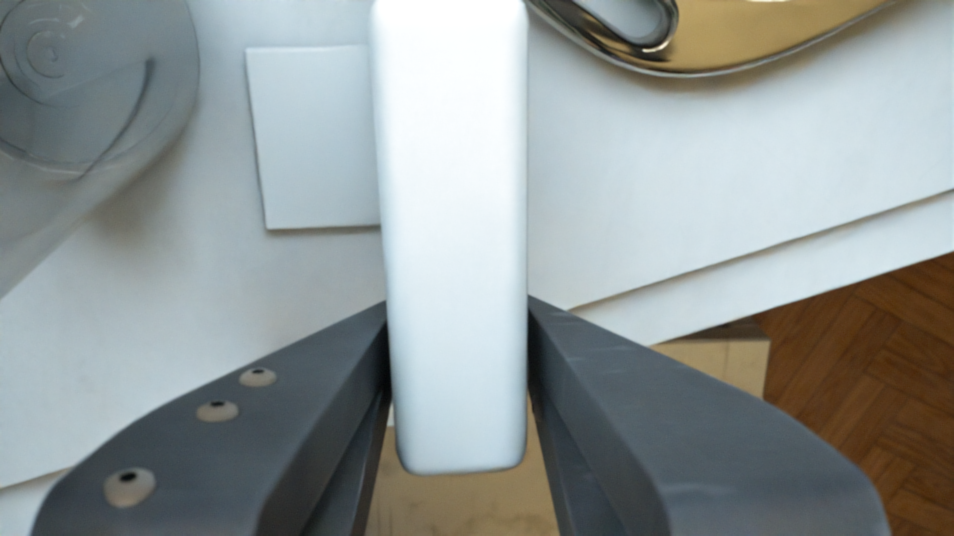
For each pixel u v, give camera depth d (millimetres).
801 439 81
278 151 178
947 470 1190
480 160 104
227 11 171
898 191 197
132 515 70
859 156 193
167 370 200
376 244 192
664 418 88
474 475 452
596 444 94
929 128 192
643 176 191
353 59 172
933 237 210
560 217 193
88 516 70
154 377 200
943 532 1232
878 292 1074
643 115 186
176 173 182
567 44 179
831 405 1132
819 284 212
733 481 73
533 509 463
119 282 191
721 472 75
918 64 186
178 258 190
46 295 190
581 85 182
